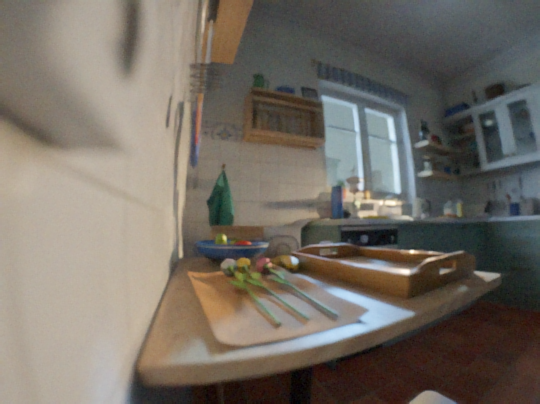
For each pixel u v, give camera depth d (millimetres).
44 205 70
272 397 956
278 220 1738
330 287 466
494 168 1960
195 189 1553
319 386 1033
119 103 73
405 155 2401
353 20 1844
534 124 1490
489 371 850
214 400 910
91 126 64
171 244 618
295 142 1714
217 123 1633
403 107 2377
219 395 873
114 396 115
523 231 1506
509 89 1867
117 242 168
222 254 678
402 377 1009
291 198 1787
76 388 74
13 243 52
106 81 58
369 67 2247
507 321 1324
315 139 1677
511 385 695
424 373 1000
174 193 692
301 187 1822
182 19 381
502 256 1694
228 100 1681
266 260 616
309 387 595
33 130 58
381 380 1018
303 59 1949
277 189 1754
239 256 690
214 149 1616
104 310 129
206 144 1599
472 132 2210
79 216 103
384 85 2193
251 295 385
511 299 1577
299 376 592
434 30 1759
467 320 1533
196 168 1564
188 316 298
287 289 456
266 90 1572
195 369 182
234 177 1651
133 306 202
